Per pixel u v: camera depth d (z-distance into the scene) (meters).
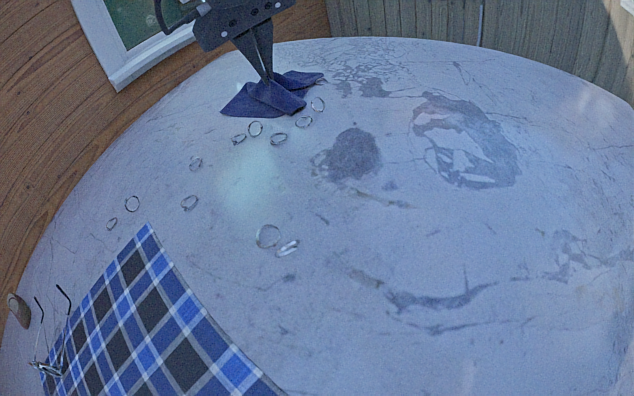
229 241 0.195
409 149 0.224
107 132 0.511
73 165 0.428
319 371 0.118
